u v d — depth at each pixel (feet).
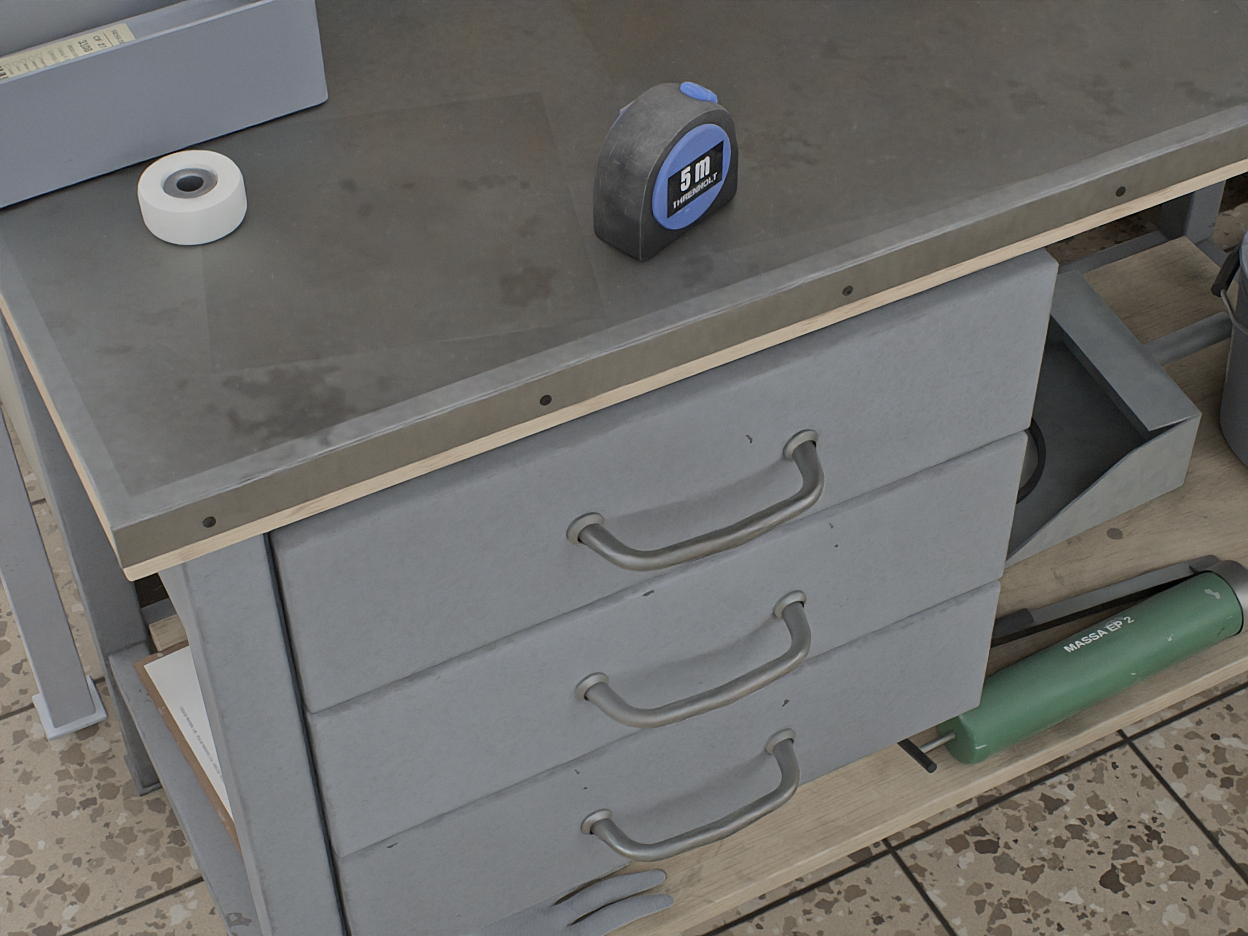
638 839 4.239
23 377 4.882
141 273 3.229
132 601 5.532
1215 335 6.015
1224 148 3.488
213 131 3.448
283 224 3.309
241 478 2.920
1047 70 3.579
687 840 4.062
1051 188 3.354
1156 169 3.438
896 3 3.726
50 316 3.161
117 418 3.005
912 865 5.858
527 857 4.086
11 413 6.591
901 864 5.861
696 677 3.957
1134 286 6.524
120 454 2.954
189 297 3.188
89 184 3.386
